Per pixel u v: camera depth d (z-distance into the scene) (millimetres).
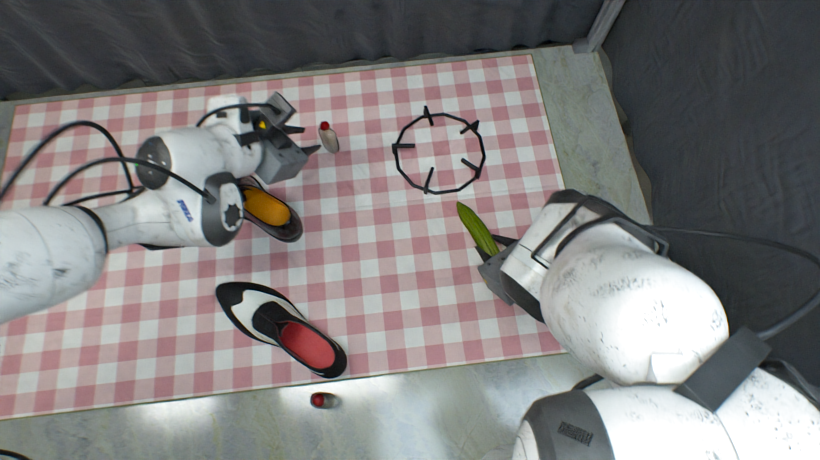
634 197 1070
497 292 860
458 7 1066
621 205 1064
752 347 326
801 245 699
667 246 477
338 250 1033
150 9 989
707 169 859
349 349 960
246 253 1032
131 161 573
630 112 1125
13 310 466
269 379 942
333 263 1023
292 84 1183
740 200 791
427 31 1145
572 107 1154
